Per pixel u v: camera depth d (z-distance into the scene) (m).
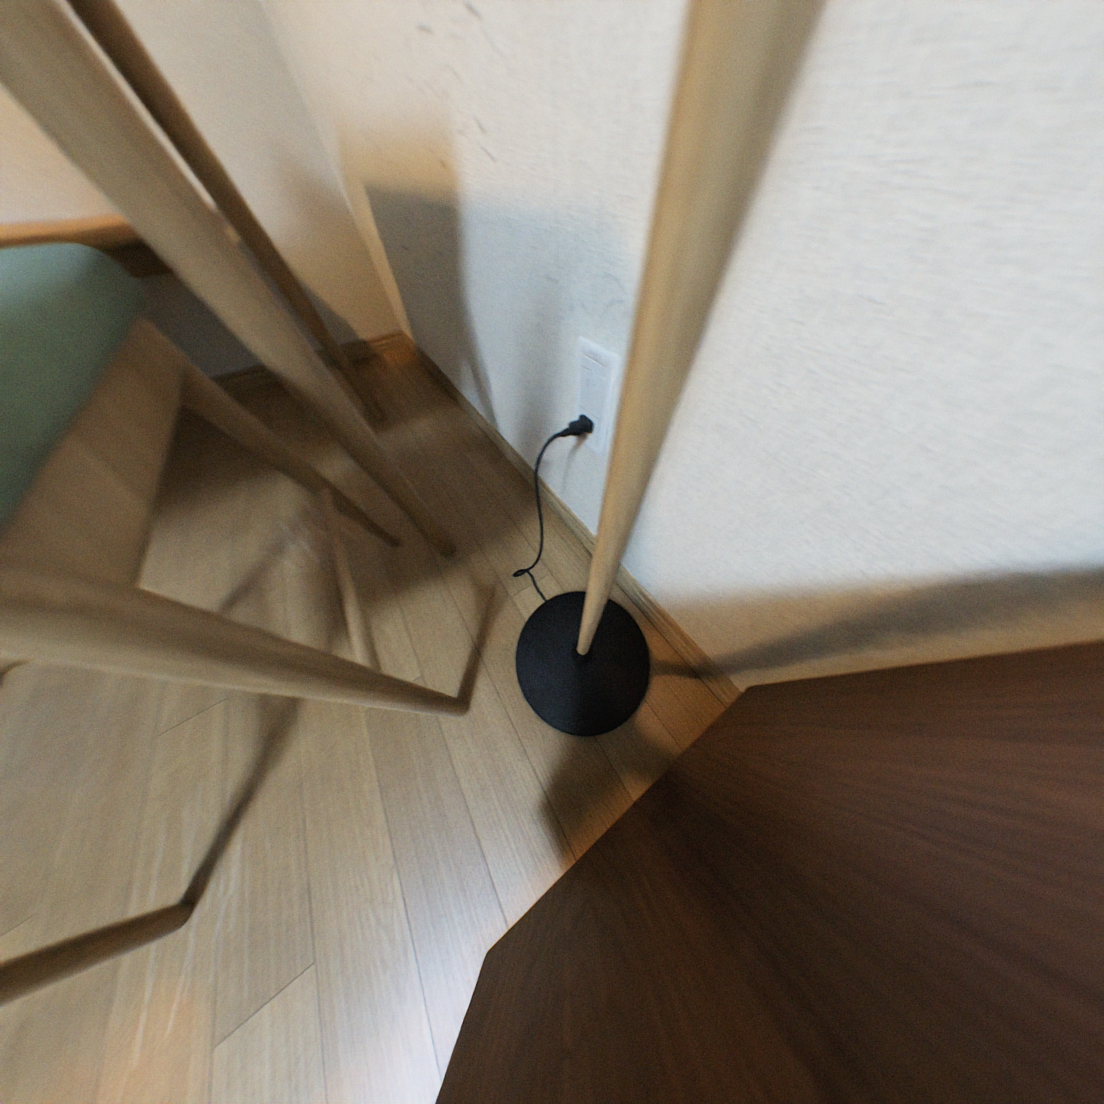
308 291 0.948
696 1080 0.081
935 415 0.122
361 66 0.390
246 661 0.153
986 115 0.086
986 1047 0.057
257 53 0.656
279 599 0.525
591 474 0.409
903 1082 0.060
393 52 0.315
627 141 0.169
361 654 0.267
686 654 0.426
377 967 0.282
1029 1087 0.052
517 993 0.158
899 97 0.096
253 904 0.309
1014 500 0.116
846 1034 0.070
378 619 0.495
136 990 0.279
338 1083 0.247
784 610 0.240
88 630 0.106
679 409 0.230
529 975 0.164
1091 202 0.080
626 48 0.148
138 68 0.375
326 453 0.782
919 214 0.103
